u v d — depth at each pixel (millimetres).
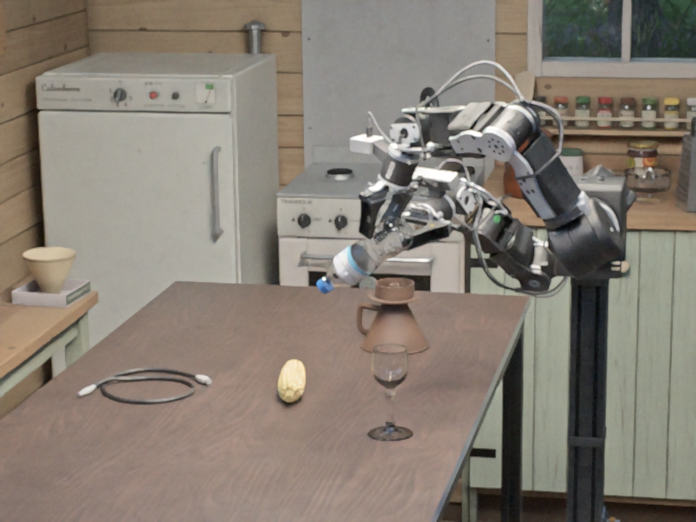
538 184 2666
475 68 4889
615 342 4388
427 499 2617
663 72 4789
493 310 3664
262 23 4938
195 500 2625
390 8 4896
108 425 2969
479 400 3076
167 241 4561
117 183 4550
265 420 2984
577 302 2902
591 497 2978
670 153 4842
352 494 2641
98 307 4645
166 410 3044
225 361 3328
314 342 3446
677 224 4265
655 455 4438
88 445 2872
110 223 4581
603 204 2797
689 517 4533
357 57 4948
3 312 3762
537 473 4512
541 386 4454
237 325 3575
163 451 2839
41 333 3597
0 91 4456
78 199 4582
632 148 4630
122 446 2865
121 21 5064
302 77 4998
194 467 2764
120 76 4518
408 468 2747
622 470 4465
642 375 4394
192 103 4459
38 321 3687
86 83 4503
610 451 4459
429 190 3070
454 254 4498
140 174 4531
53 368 4715
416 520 2536
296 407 3051
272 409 3042
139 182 4537
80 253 4618
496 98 4902
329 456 2805
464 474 4593
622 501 4506
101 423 2980
